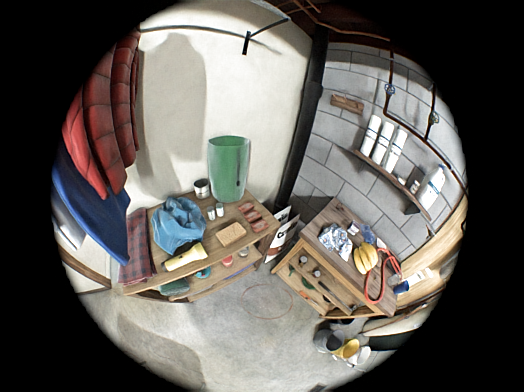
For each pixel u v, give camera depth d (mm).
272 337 505
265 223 539
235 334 506
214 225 506
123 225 202
